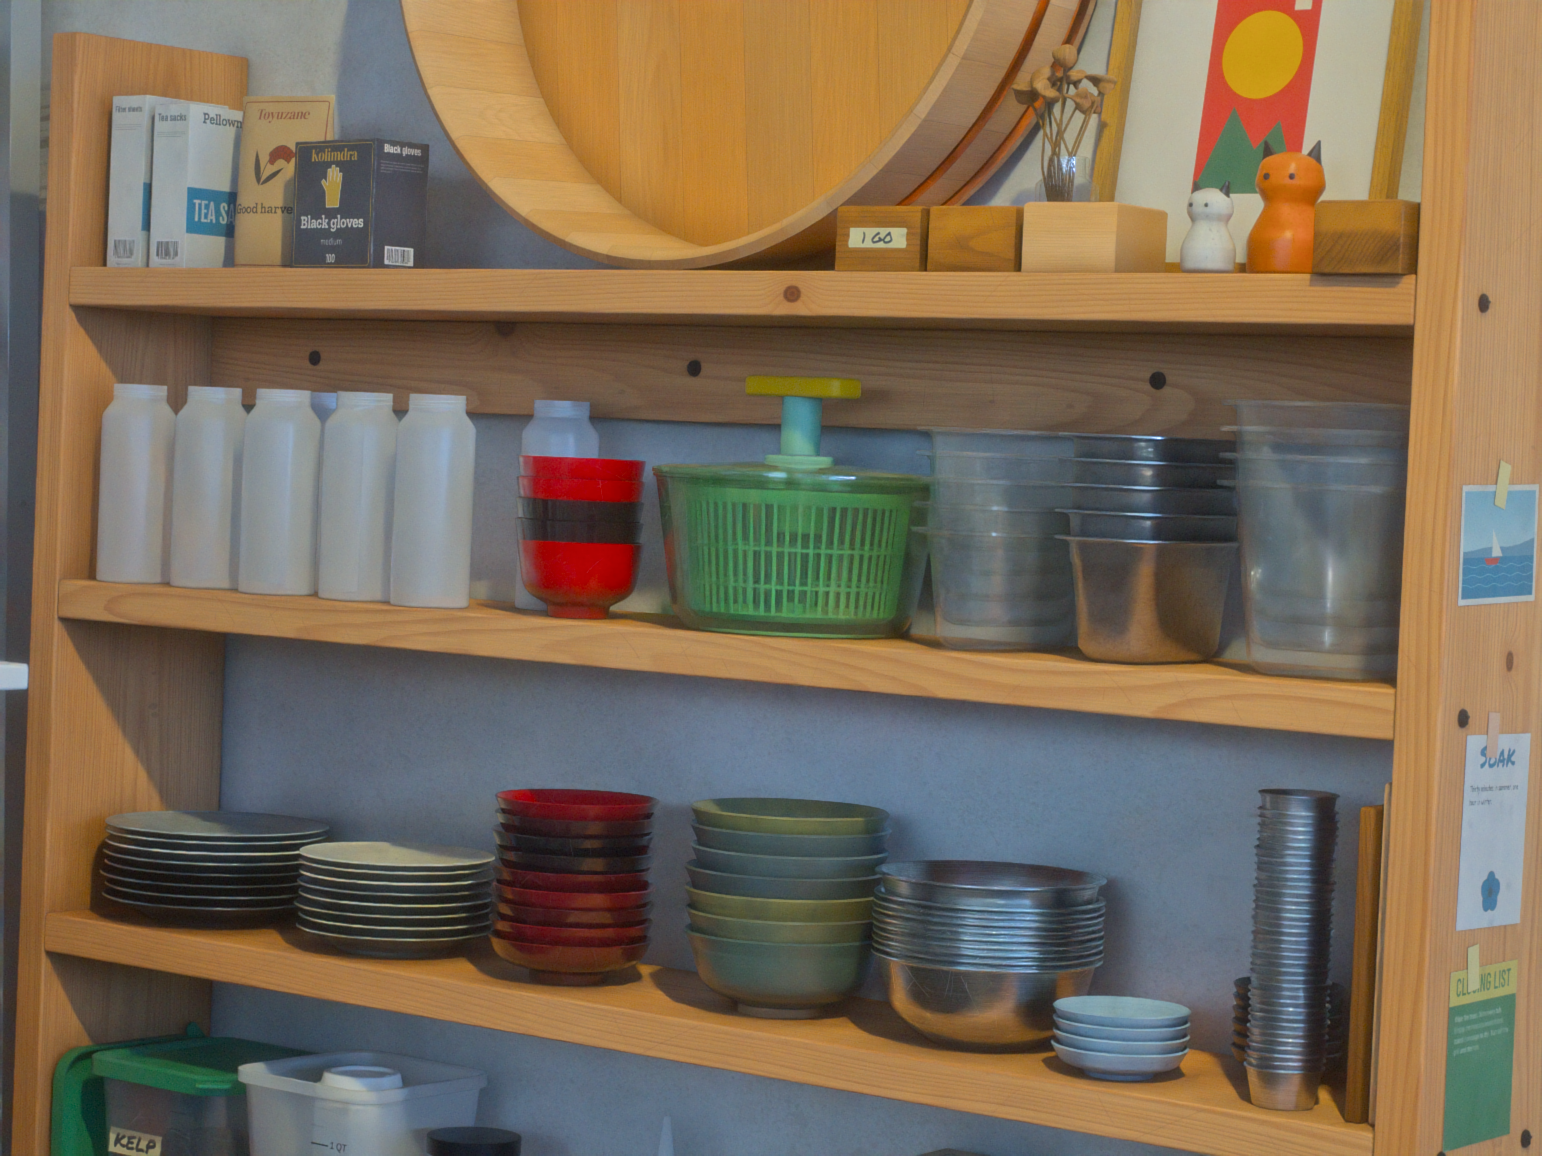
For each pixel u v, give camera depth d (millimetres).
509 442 3592
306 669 3762
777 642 3094
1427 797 2721
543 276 3253
